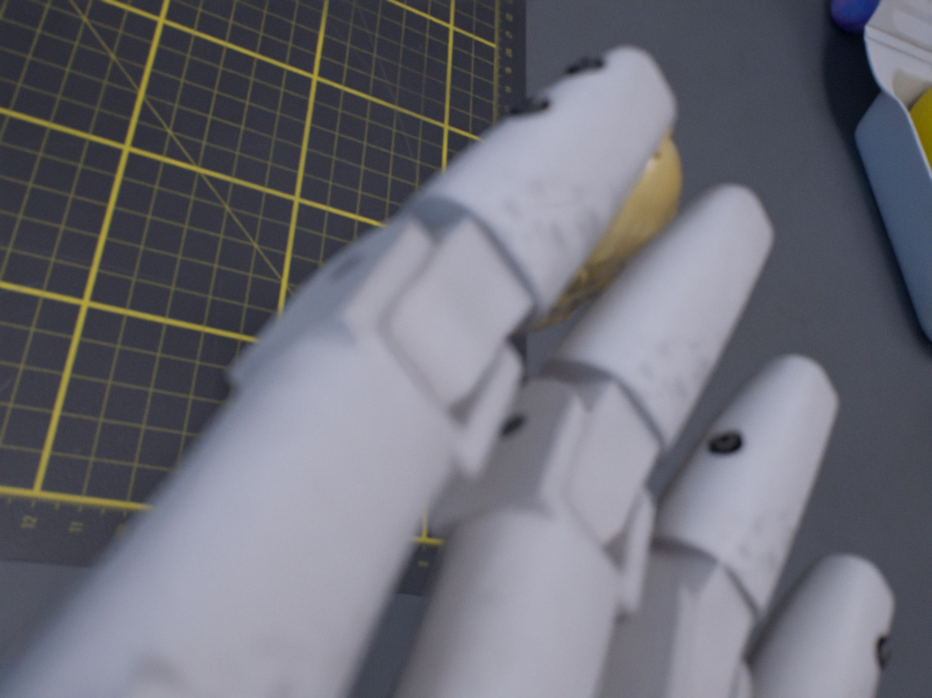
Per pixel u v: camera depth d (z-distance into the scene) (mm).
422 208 58
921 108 397
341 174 243
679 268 72
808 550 291
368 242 56
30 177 195
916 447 350
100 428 183
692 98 360
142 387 191
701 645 65
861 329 362
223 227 217
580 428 60
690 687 64
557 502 54
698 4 394
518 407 65
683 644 62
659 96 69
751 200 80
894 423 348
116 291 196
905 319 384
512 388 54
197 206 215
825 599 80
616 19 353
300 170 236
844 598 80
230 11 245
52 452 176
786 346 328
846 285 369
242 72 239
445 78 281
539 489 54
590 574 54
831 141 412
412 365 50
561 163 59
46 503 172
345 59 261
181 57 230
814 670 75
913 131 364
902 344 375
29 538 168
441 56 284
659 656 61
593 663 51
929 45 418
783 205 366
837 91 436
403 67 273
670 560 72
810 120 408
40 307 186
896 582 310
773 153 378
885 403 350
